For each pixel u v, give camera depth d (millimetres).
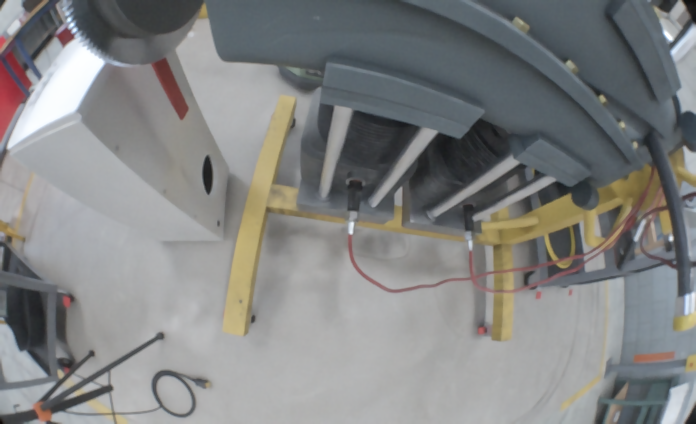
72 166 210
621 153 150
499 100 162
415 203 457
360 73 156
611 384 849
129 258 694
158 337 612
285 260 823
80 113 145
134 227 541
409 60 148
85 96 146
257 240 673
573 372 850
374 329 798
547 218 606
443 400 736
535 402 763
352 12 117
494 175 275
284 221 867
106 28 93
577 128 154
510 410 740
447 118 187
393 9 111
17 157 112
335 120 228
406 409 708
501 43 103
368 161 347
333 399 688
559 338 912
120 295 638
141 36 143
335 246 872
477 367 802
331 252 863
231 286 616
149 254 721
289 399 663
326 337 762
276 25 128
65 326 486
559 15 72
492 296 920
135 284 671
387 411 697
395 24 122
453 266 931
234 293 612
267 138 786
